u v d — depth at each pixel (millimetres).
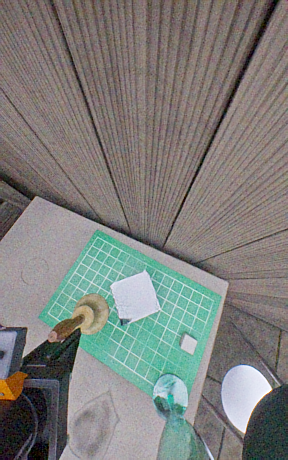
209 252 325
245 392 749
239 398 742
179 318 358
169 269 394
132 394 315
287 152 97
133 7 72
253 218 167
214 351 1039
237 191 143
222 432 909
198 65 80
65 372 165
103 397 314
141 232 420
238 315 1110
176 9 67
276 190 124
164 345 340
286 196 125
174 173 159
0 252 412
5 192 467
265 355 1032
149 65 89
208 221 214
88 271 392
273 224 162
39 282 387
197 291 377
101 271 392
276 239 185
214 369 1007
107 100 119
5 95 166
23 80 137
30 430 144
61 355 207
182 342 326
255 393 748
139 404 310
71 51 100
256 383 761
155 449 289
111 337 345
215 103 91
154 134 128
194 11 66
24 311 365
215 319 360
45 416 159
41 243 420
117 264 398
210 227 226
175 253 463
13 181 553
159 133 125
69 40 95
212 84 84
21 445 134
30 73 127
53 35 96
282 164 105
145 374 323
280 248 198
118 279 386
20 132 219
